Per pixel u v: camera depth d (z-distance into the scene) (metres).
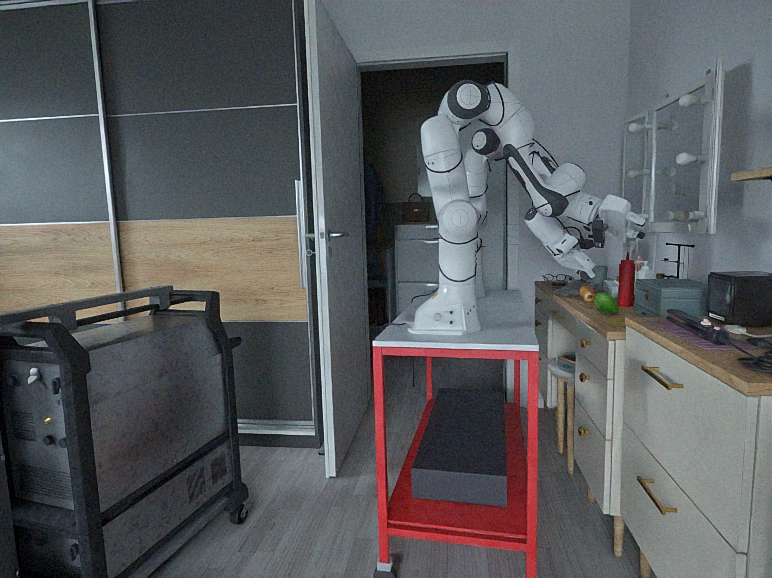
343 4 2.701
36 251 2.445
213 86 2.257
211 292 1.720
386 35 2.692
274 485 2.068
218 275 2.373
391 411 2.847
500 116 1.393
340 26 2.719
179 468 1.525
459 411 1.989
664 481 1.180
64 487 1.272
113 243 2.381
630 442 1.404
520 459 1.783
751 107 1.515
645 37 2.326
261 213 2.304
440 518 1.441
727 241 1.655
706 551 0.987
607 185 2.641
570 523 1.753
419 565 1.560
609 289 2.112
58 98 2.325
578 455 1.833
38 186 2.398
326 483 2.072
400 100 4.851
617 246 2.674
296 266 2.315
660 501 1.204
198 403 1.605
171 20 2.243
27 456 1.299
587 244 1.721
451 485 1.517
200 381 1.612
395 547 1.650
